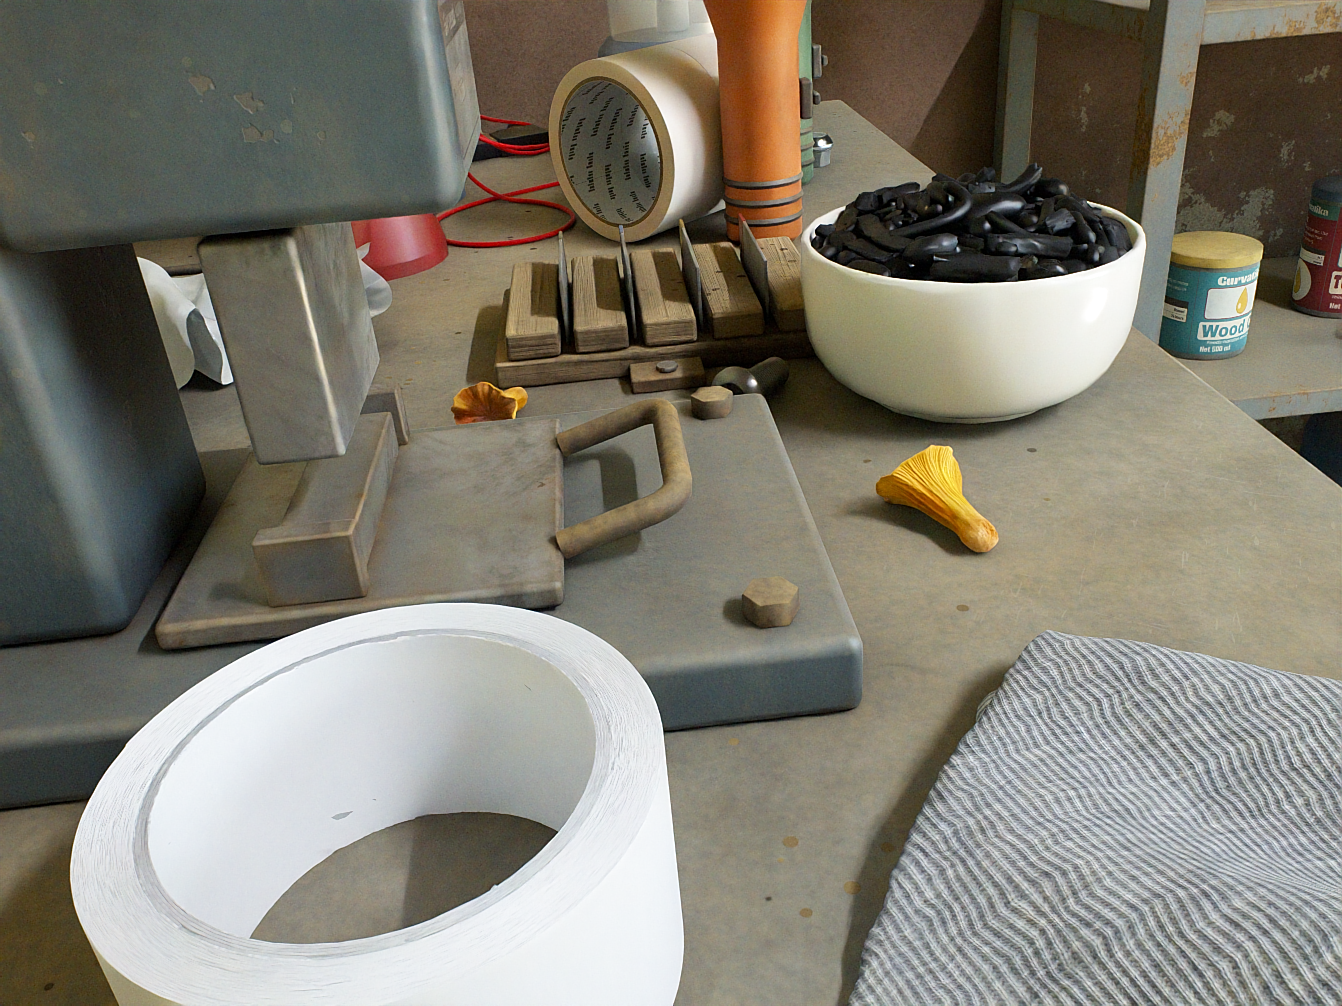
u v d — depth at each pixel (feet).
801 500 1.066
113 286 0.980
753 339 1.532
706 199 2.071
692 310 1.531
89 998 0.719
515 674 0.756
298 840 0.783
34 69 0.732
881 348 1.255
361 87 0.755
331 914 0.764
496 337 1.719
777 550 0.989
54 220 0.778
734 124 1.924
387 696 0.781
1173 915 0.626
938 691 0.918
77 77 0.737
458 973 0.522
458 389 1.551
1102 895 0.650
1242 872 0.659
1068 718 0.807
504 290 1.916
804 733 0.886
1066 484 1.196
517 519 1.012
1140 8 3.409
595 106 2.130
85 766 0.858
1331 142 4.874
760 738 0.885
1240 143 4.842
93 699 0.875
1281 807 0.731
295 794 0.771
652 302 1.566
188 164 0.768
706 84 2.000
